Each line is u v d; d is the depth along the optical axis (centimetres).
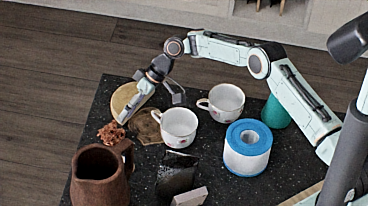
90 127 173.1
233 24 329.0
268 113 177.3
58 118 289.5
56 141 281.8
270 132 167.9
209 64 319.4
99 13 332.6
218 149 173.4
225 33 333.4
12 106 290.6
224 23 329.2
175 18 330.2
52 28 323.3
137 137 172.9
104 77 184.3
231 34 333.5
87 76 306.4
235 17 316.7
